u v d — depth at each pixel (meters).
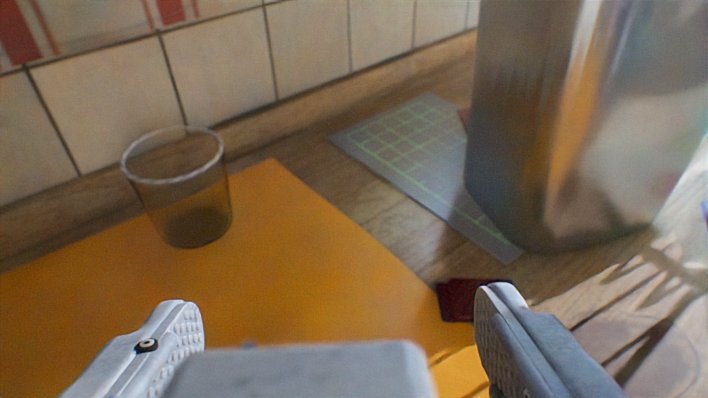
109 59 0.412
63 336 0.365
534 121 0.339
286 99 0.561
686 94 0.320
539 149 0.346
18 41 0.338
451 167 0.516
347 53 0.582
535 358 0.107
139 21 0.379
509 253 0.415
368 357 0.055
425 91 0.661
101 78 0.415
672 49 0.287
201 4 0.405
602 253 0.416
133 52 0.421
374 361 0.054
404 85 0.667
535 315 0.124
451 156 0.532
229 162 0.541
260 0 0.474
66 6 0.341
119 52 0.414
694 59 0.299
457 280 0.385
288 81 0.546
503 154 0.390
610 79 0.292
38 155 0.414
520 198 0.386
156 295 0.394
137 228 0.458
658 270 0.400
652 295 0.380
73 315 0.380
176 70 0.455
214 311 0.379
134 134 0.460
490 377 0.139
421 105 0.624
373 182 0.505
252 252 0.429
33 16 0.336
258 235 0.446
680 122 0.339
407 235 0.441
